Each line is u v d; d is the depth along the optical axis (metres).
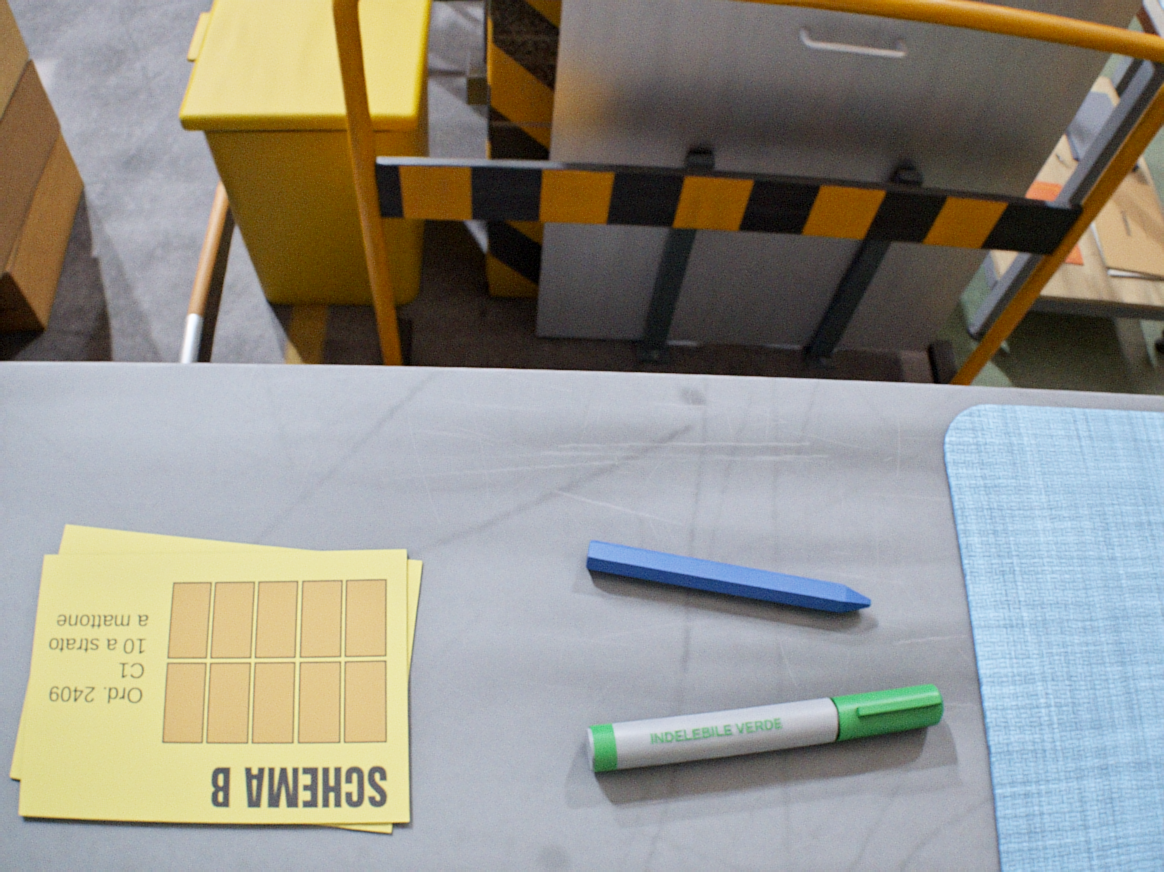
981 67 1.357
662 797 0.367
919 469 0.435
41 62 2.273
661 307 1.867
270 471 0.413
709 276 1.824
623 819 0.363
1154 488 0.438
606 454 0.427
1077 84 1.373
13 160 1.735
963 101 1.421
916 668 0.396
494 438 0.427
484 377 0.439
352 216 1.748
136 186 2.112
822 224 1.507
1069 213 1.465
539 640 0.390
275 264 1.873
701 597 0.403
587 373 0.444
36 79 1.775
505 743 0.372
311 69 1.540
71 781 0.348
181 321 1.968
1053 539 0.423
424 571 0.399
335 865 0.347
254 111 1.494
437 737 0.371
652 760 0.361
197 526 0.400
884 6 1.122
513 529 0.410
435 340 1.989
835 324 1.917
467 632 0.390
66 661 0.368
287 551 0.397
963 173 1.564
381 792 0.358
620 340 2.019
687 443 0.432
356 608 0.388
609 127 1.488
